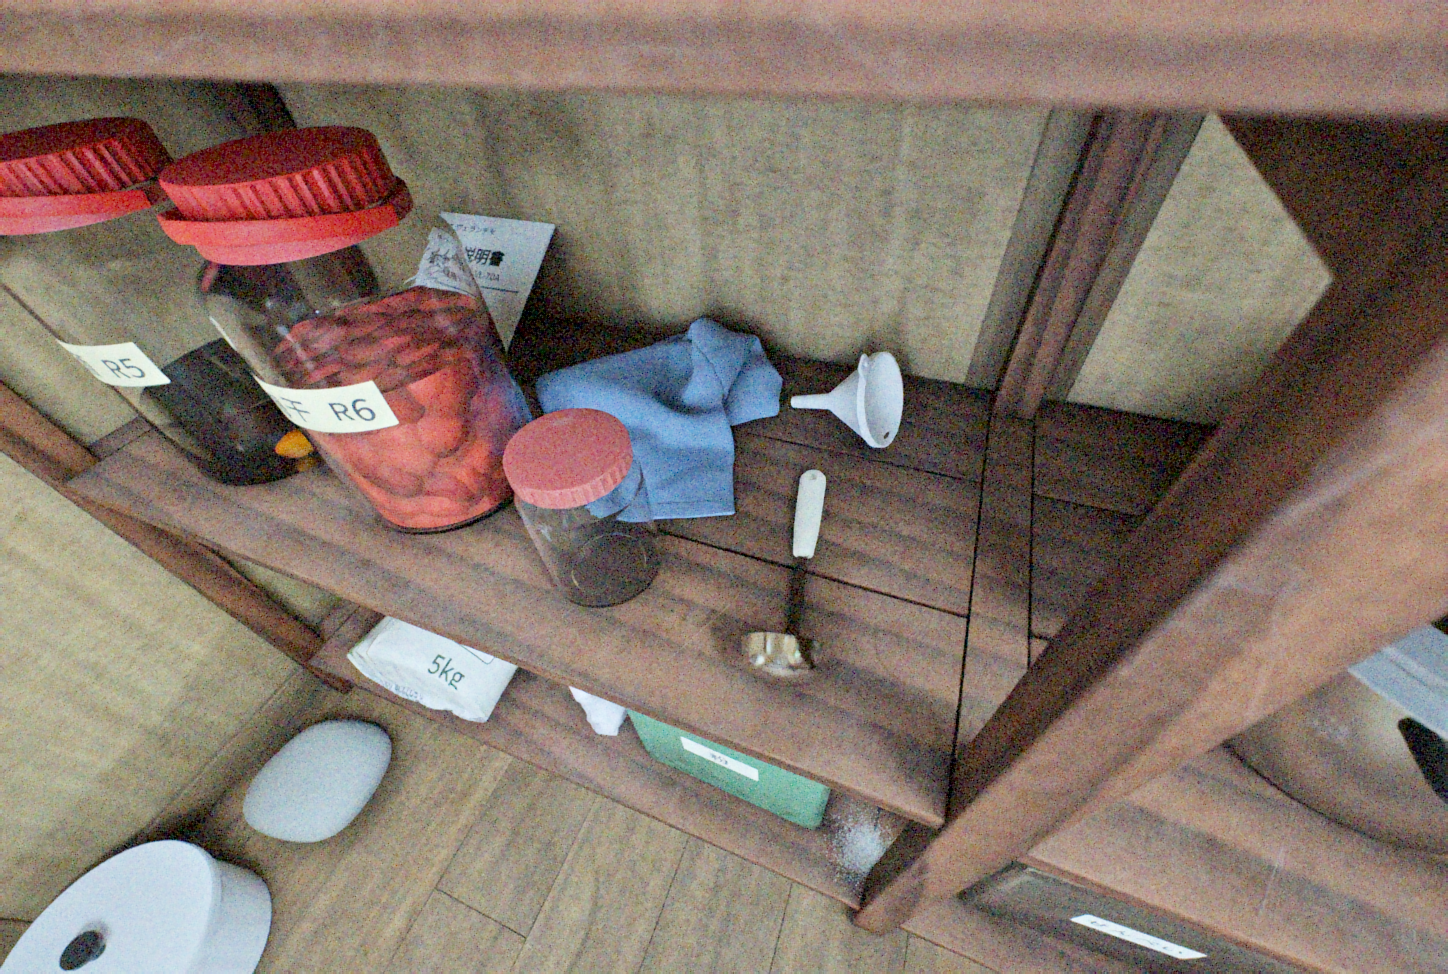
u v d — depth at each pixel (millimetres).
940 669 403
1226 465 140
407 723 955
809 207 560
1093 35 80
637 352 640
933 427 583
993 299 553
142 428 653
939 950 716
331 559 503
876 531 492
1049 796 252
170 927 661
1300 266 452
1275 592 131
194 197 326
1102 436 561
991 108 453
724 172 566
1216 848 321
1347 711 286
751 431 594
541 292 771
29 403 560
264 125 687
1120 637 174
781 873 678
